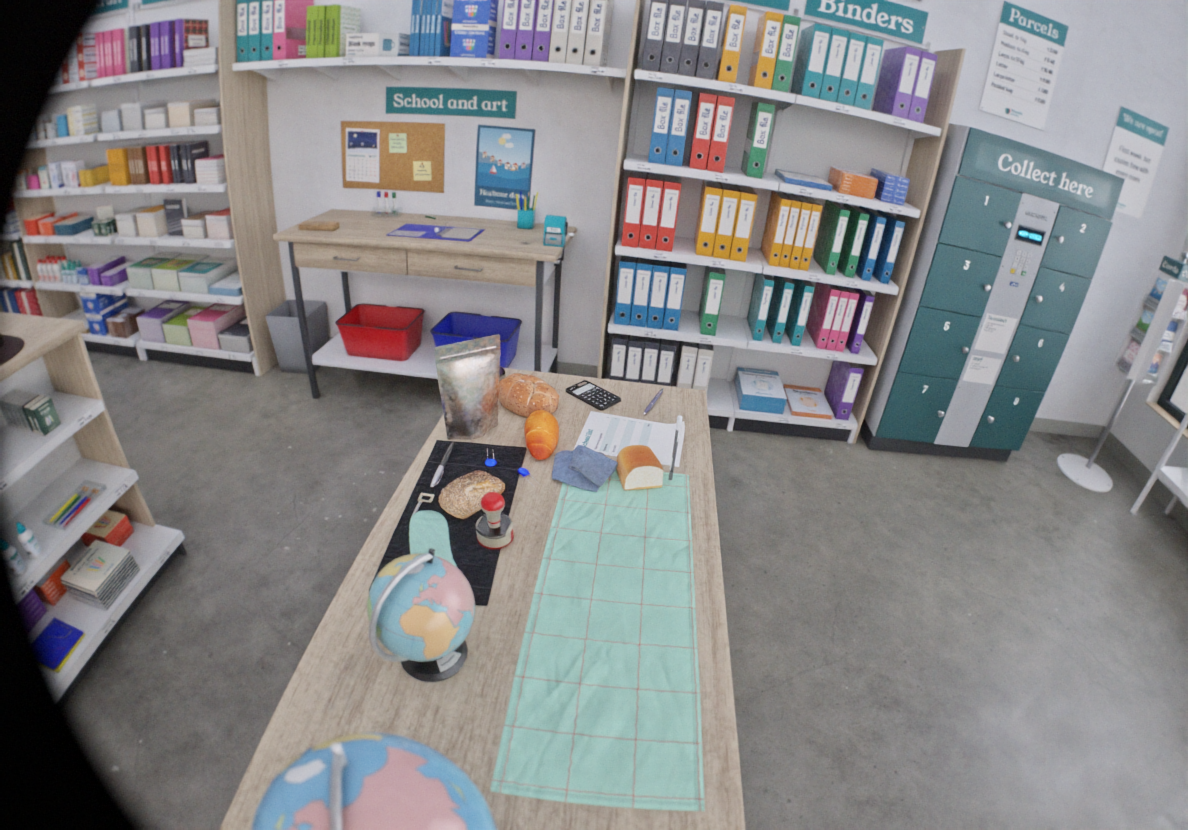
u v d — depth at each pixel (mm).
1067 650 1920
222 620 1472
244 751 1144
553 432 1074
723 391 3116
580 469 1001
